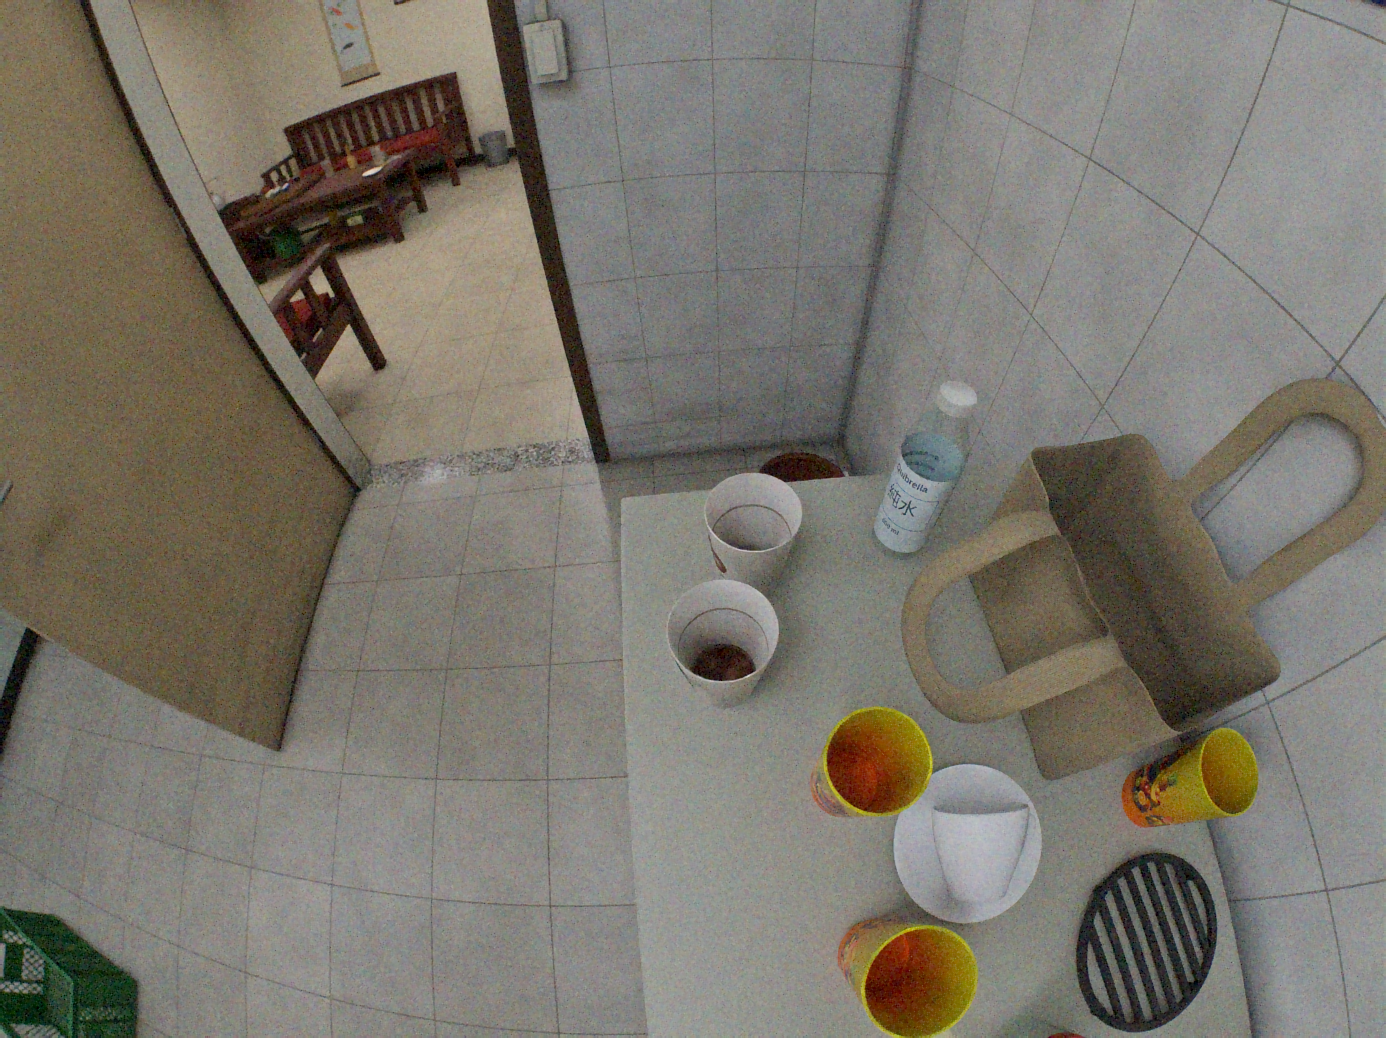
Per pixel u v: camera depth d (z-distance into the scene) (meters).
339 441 1.549
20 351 0.435
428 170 3.961
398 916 0.903
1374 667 0.219
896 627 0.533
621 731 1.206
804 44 0.796
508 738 1.188
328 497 1.501
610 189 1.017
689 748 0.465
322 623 1.361
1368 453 0.224
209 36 2.110
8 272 0.374
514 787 1.116
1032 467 0.414
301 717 1.181
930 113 0.818
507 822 1.065
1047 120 0.530
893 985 0.321
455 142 3.486
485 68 3.339
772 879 0.392
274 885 0.894
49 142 0.375
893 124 0.938
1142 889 0.343
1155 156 0.383
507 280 2.502
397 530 1.567
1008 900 0.349
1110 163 0.451
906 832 0.397
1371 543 0.229
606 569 1.478
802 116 0.922
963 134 0.735
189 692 0.843
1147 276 0.448
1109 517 0.494
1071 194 0.534
